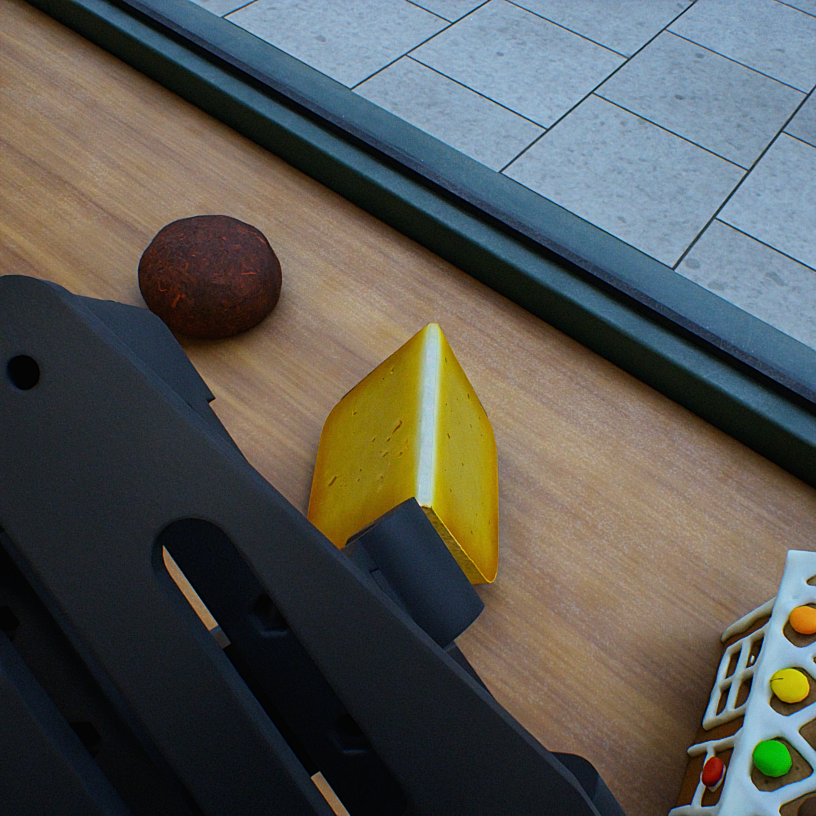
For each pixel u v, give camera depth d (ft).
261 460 1.220
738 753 0.810
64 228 1.477
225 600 0.236
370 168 1.551
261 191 1.597
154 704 0.189
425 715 0.187
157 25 1.763
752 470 1.304
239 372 1.317
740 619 1.080
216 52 1.700
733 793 0.785
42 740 0.190
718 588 1.168
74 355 0.183
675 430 1.338
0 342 0.183
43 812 0.191
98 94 1.736
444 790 0.188
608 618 1.122
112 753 0.240
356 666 0.187
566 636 1.100
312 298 1.435
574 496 1.239
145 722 0.189
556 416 1.330
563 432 1.312
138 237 1.483
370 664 0.187
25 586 0.237
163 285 1.279
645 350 1.350
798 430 1.263
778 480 1.298
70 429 0.184
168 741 0.189
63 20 1.890
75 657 0.238
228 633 0.237
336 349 1.369
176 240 1.300
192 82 1.707
